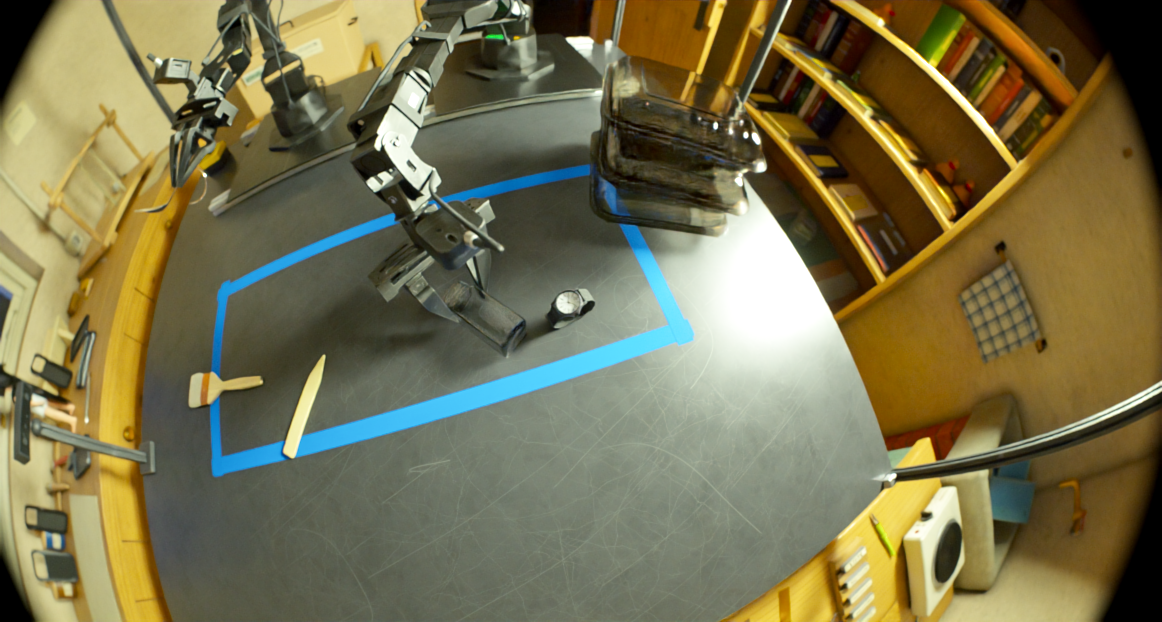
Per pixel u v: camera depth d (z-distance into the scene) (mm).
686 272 478
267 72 391
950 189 489
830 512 347
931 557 323
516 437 375
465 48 684
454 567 310
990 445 375
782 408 406
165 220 511
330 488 327
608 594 309
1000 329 454
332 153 538
